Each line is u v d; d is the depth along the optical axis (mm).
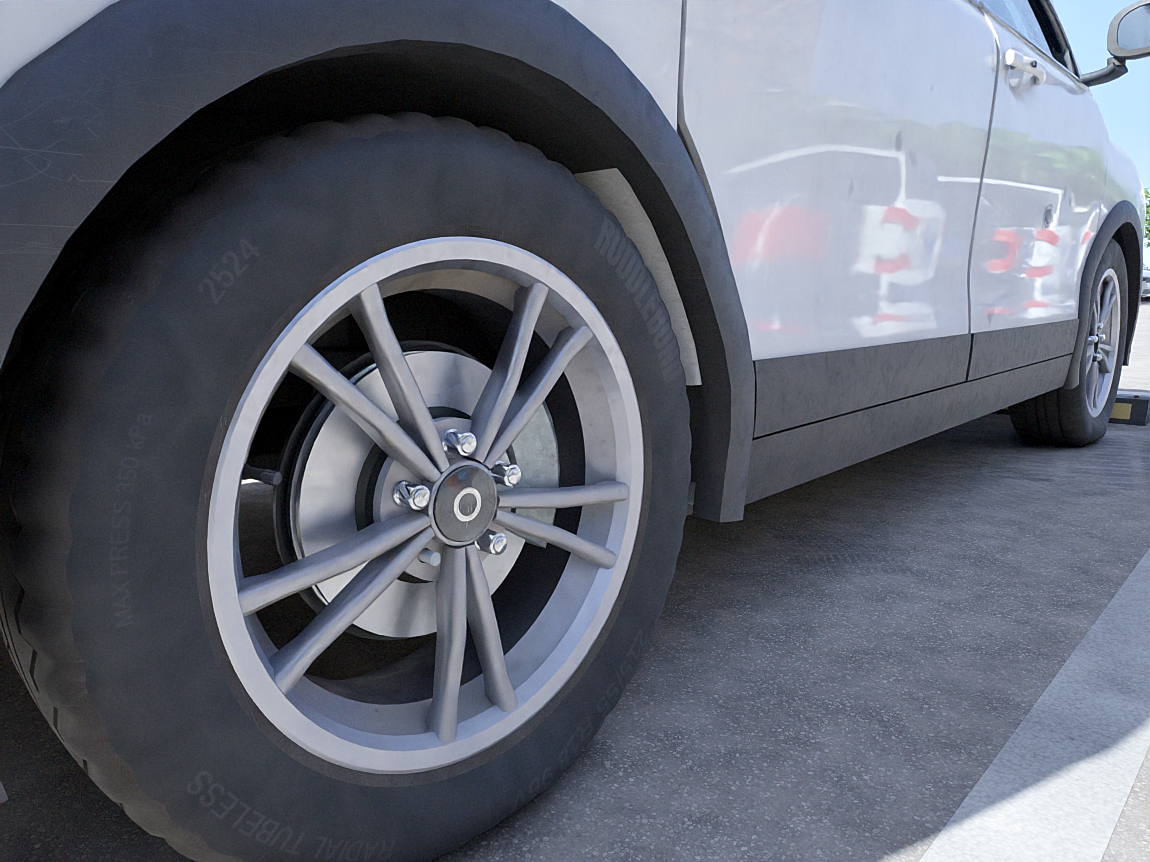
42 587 481
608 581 867
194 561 534
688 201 847
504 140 689
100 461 482
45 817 809
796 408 1092
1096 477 2151
